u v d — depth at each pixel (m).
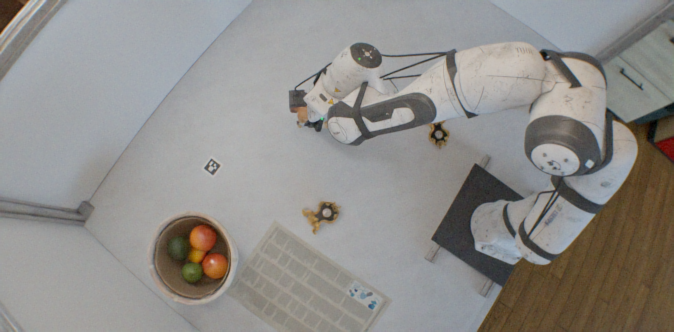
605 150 0.391
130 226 0.984
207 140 1.048
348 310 0.938
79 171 0.887
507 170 1.034
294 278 0.958
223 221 0.992
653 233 1.751
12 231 0.635
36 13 0.483
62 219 0.869
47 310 0.519
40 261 0.634
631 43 0.865
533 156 0.409
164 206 1.000
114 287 0.796
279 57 1.114
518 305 1.668
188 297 0.812
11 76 0.535
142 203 1.001
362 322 0.931
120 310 0.720
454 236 0.951
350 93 0.680
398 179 1.025
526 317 1.652
